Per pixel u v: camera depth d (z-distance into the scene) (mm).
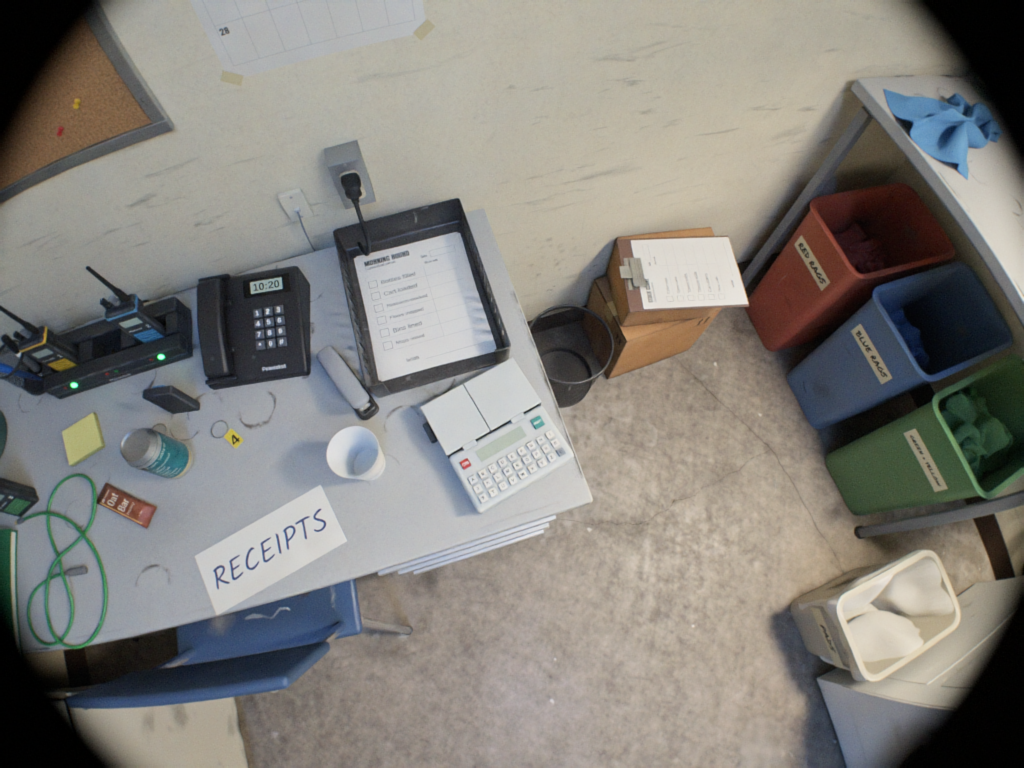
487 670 1339
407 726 1281
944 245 1262
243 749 1183
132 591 730
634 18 757
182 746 961
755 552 1452
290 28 616
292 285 873
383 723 1283
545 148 975
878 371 1236
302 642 958
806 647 1331
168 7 529
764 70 932
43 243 762
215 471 808
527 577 1435
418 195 988
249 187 835
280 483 801
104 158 679
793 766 1214
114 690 648
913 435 1152
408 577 1437
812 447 1576
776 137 1143
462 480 763
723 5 770
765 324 1672
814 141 1197
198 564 748
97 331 846
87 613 713
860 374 1307
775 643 1350
